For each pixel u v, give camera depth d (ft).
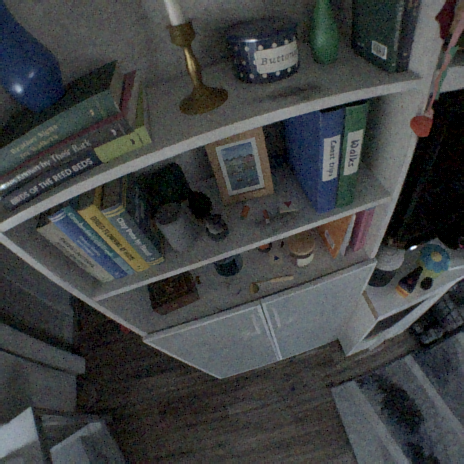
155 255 1.914
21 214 1.201
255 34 1.144
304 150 1.772
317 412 4.737
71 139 1.090
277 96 1.250
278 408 4.935
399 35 1.055
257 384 5.288
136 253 1.854
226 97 1.317
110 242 1.690
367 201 1.951
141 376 5.815
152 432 5.045
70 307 7.193
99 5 1.182
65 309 6.876
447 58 0.957
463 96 1.675
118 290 1.970
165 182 2.098
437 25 0.931
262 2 1.401
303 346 4.851
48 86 1.042
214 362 4.075
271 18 1.312
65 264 1.768
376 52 1.241
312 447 4.373
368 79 1.219
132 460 4.723
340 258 2.773
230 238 2.013
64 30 1.219
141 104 1.302
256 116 1.177
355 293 3.257
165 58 1.558
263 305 2.694
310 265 2.802
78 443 4.348
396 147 1.666
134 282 1.964
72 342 6.635
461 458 3.571
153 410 5.324
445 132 1.904
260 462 4.392
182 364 5.823
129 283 1.968
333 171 1.654
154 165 2.190
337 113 1.318
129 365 6.016
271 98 1.249
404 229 3.013
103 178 1.209
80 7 1.158
